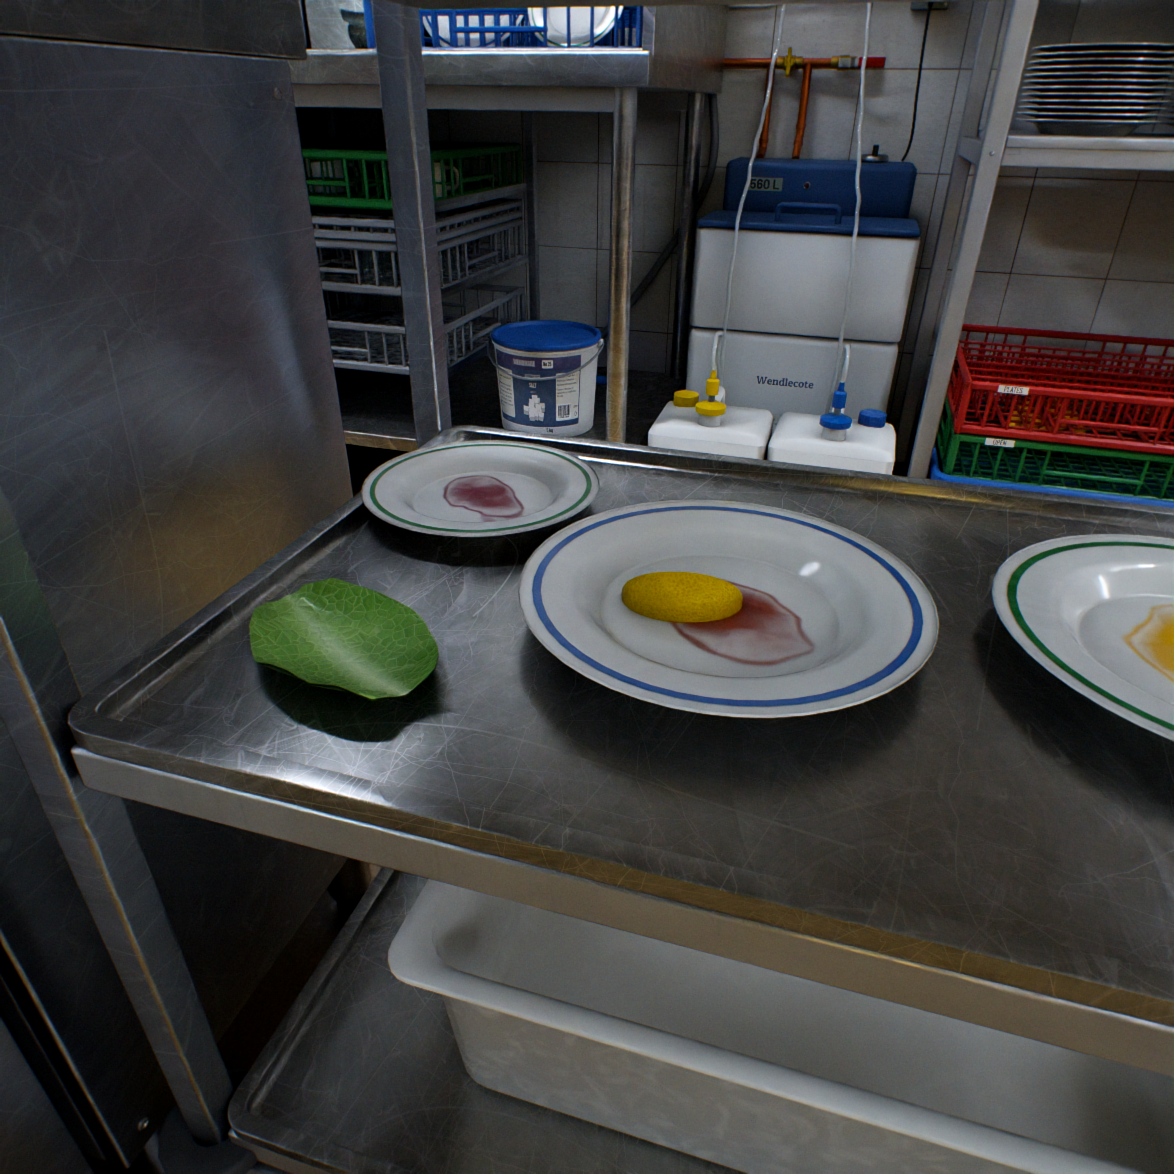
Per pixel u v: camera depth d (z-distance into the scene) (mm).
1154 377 1618
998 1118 558
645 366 2254
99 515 476
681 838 331
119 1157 580
